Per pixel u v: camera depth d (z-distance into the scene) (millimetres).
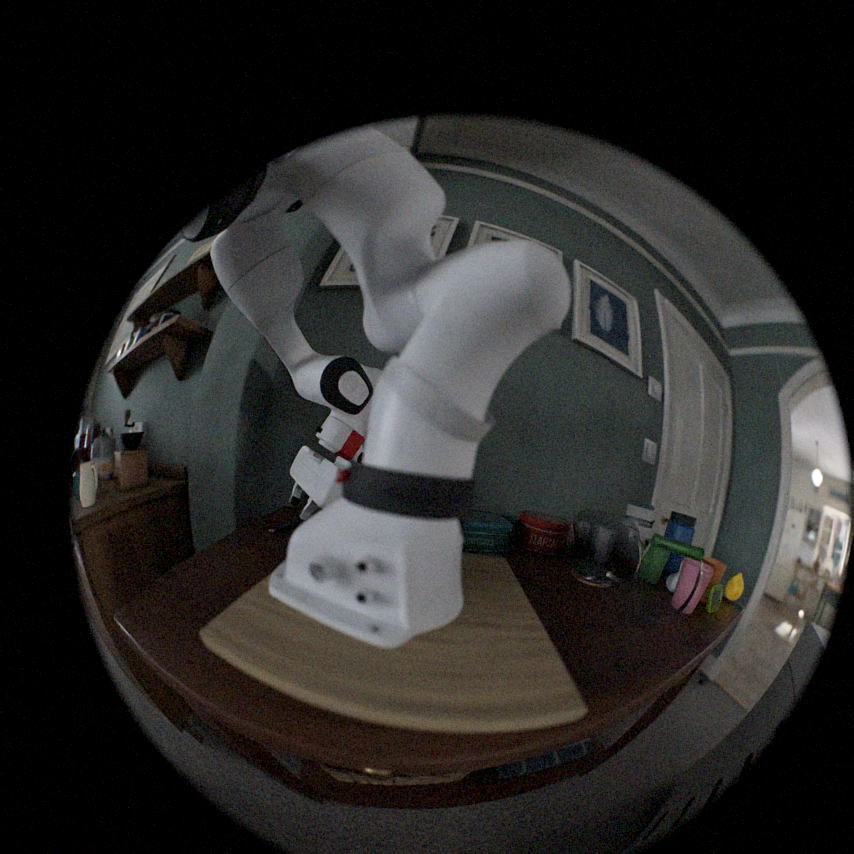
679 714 593
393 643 175
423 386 167
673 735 471
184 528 423
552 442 647
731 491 1003
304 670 122
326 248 366
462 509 216
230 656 100
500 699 138
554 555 528
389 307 185
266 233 78
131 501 173
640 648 213
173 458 400
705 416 800
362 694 121
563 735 114
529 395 606
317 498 367
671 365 674
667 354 650
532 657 187
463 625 225
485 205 405
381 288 164
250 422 416
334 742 86
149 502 255
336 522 196
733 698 442
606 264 536
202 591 152
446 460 195
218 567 204
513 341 172
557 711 125
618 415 675
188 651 80
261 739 67
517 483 652
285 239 110
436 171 289
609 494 727
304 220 231
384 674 145
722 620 239
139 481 225
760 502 732
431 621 209
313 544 194
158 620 75
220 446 365
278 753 351
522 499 665
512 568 431
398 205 78
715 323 725
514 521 674
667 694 350
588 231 480
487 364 180
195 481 359
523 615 256
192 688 55
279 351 291
